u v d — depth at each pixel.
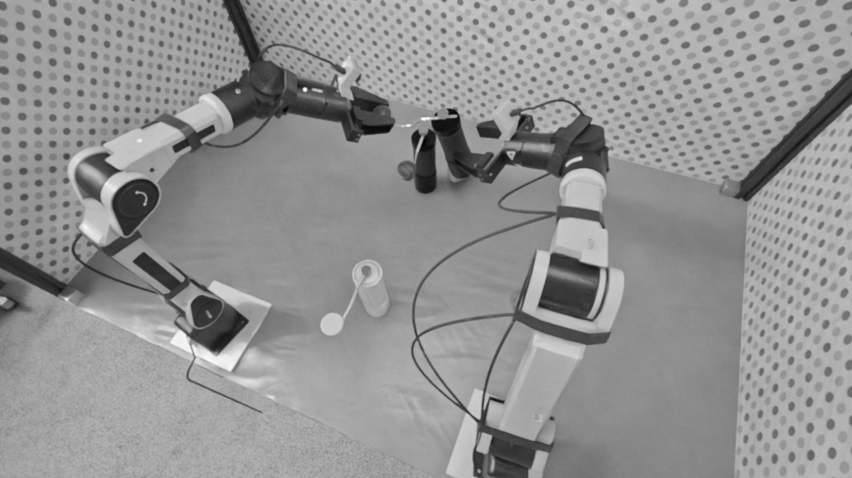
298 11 1.067
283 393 0.807
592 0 0.778
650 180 1.010
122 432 1.512
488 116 1.102
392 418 0.775
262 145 1.131
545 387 0.493
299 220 1.004
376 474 1.405
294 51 1.187
